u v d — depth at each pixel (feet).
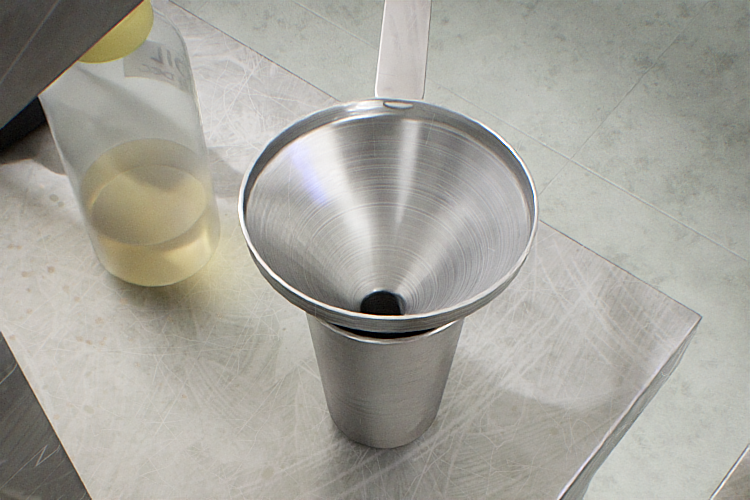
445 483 1.683
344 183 1.437
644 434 4.835
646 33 5.697
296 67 5.665
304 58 5.686
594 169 5.379
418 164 1.431
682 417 4.862
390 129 1.421
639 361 1.755
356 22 5.770
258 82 1.988
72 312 1.814
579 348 1.767
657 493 4.728
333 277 1.447
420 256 1.462
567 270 1.822
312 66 5.665
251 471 1.698
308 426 1.725
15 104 0.533
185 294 1.823
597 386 1.740
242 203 1.312
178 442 1.720
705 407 4.877
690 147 5.416
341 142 1.420
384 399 1.535
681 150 5.410
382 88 1.410
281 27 5.769
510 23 5.744
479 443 1.707
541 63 5.638
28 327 1.805
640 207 5.288
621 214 5.276
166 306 1.815
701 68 5.601
